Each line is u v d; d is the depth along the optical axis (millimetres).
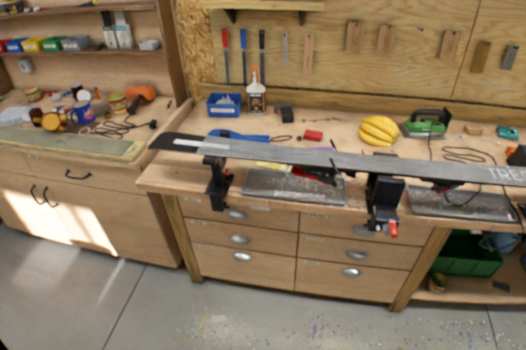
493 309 1471
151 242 1519
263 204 1010
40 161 1295
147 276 1683
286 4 1140
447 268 1462
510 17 1124
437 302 1537
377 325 1454
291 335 1425
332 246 1247
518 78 1264
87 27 1461
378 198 863
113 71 1596
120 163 1161
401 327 1438
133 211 1380
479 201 969
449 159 1160
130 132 1335
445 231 1085
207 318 1493
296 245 1284
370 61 1354
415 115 1268
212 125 1383
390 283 1348
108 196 1347
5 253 1735
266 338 1413
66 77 1673
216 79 1564
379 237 1165
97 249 1698
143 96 1545
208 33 1423
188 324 1463
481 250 1575
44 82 1724
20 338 1290
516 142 1264
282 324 1472
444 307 1510
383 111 1469
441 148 1223
